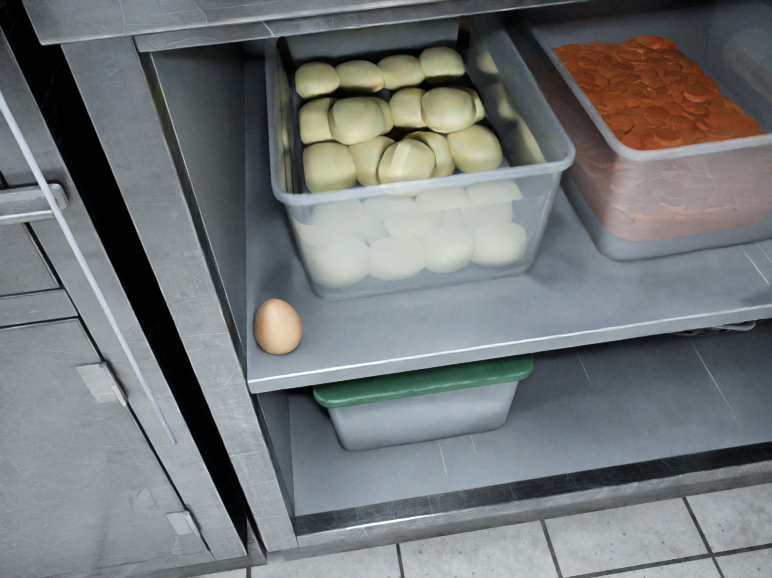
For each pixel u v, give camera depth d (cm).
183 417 63.5
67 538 76.4
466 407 86.0
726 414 92.7
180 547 81.6
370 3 35.8
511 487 87.0
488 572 97.6
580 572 96.9
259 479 73.1
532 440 91.5
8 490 67.9
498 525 101.6
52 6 33.7
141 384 59.1
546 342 63.7
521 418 94.0
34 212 42.4
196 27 35.5
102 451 65.4
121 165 43.5
